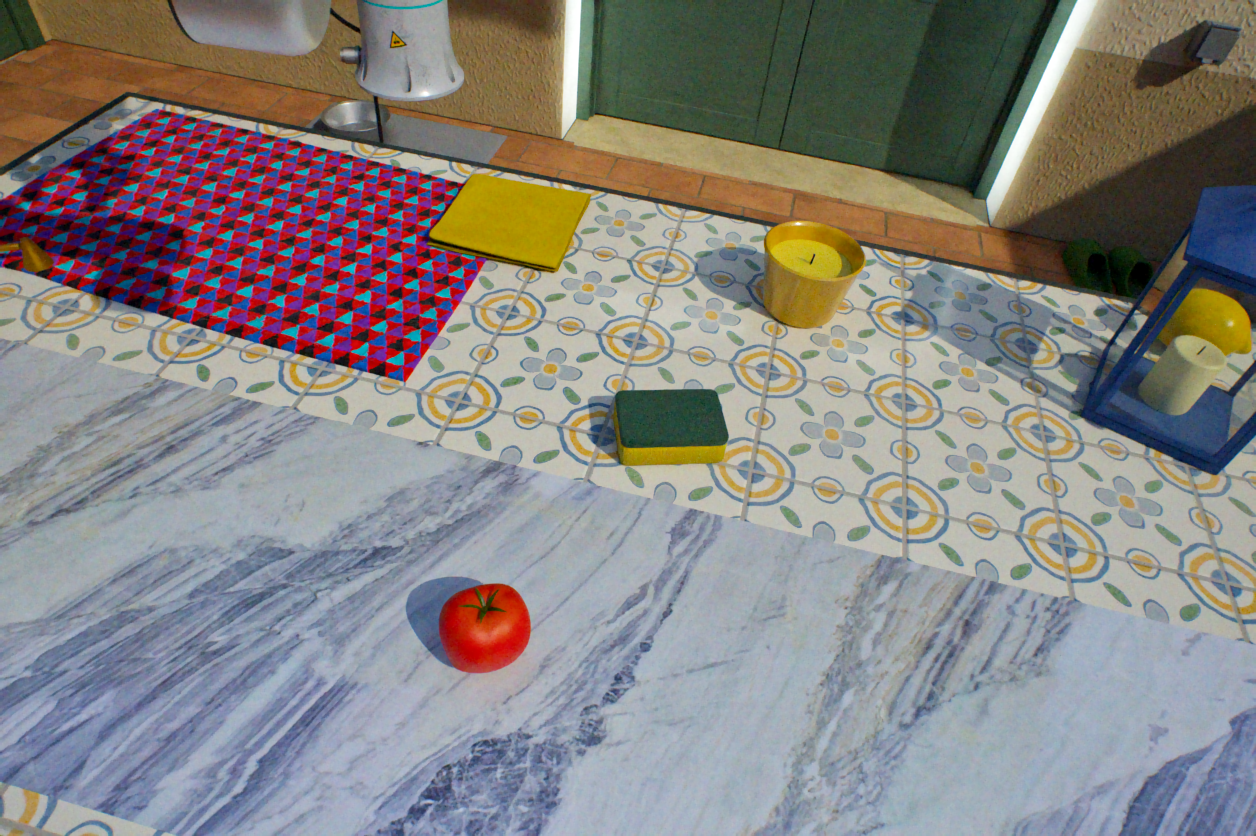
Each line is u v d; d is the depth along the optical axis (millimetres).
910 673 590
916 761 544
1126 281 2252
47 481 638
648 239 954
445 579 610
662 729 544
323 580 600
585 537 649
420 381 756
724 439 694
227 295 811
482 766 517
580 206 961
